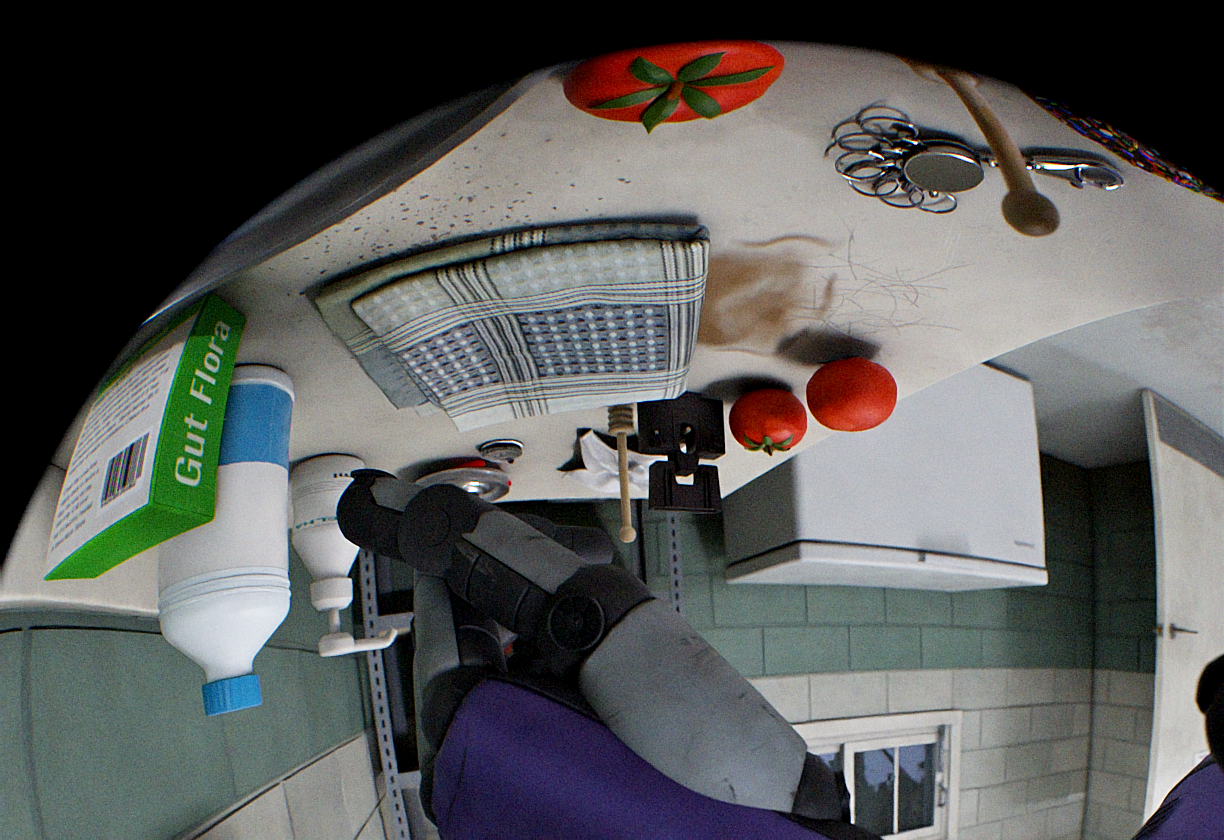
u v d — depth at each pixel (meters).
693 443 0.391
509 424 0.384
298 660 0.855
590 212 0.157
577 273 0.186
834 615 2.385
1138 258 0.154
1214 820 0.206
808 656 2.382
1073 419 2.154
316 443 0.320
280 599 0.250
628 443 0.466
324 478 0.349
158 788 0.371
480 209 0.136
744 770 0.162
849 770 2.611
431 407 0.297
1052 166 0.101
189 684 0.441
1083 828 3.496
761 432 0.372
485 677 0.167
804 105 0.093
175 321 0.088
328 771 1.002
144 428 0.109
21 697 0.160
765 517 1.718
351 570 1.339
